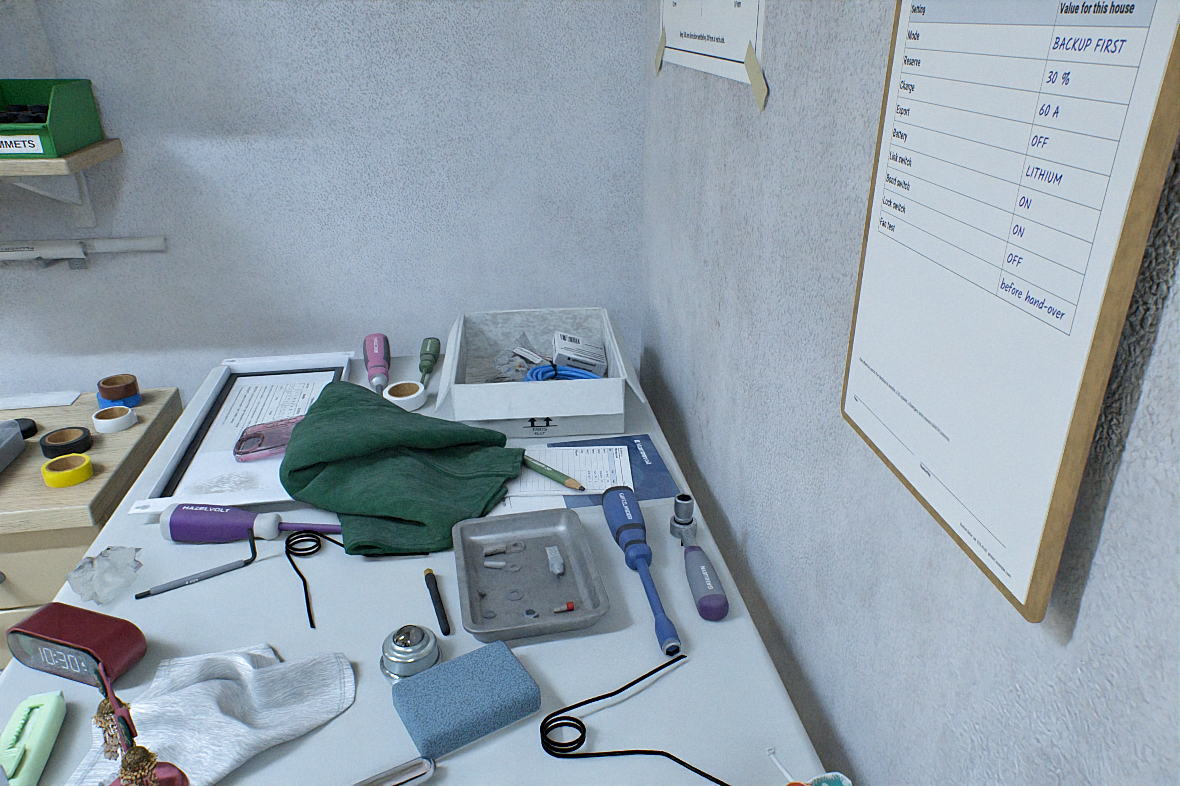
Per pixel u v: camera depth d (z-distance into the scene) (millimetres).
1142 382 347
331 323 1325
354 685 669
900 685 572
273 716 639
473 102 1224
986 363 418
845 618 653
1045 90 367
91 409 1226
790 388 737
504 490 907
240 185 1225
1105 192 334
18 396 1260
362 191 1252
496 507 890
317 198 1247
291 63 1171
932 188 461
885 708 596
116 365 1304
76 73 1140
